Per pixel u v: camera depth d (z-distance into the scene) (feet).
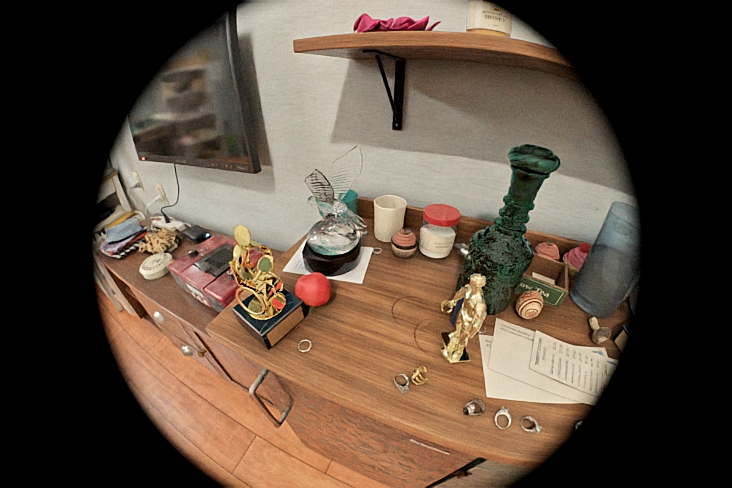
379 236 1.974
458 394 1.031
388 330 1.310
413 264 1.762
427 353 1.200
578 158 1.464
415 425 0.932
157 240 3.043
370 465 2.004
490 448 0.842
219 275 2.291
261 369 1.426
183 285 2.430
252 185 2.813
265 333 1.134
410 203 2.169
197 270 2.335
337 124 2.015
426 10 1.332
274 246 3.306
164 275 2.752
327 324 1.338
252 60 1.941
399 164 2.009
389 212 1.801
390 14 1.419
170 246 3.153
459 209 2.025
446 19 1.325
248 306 1.246
